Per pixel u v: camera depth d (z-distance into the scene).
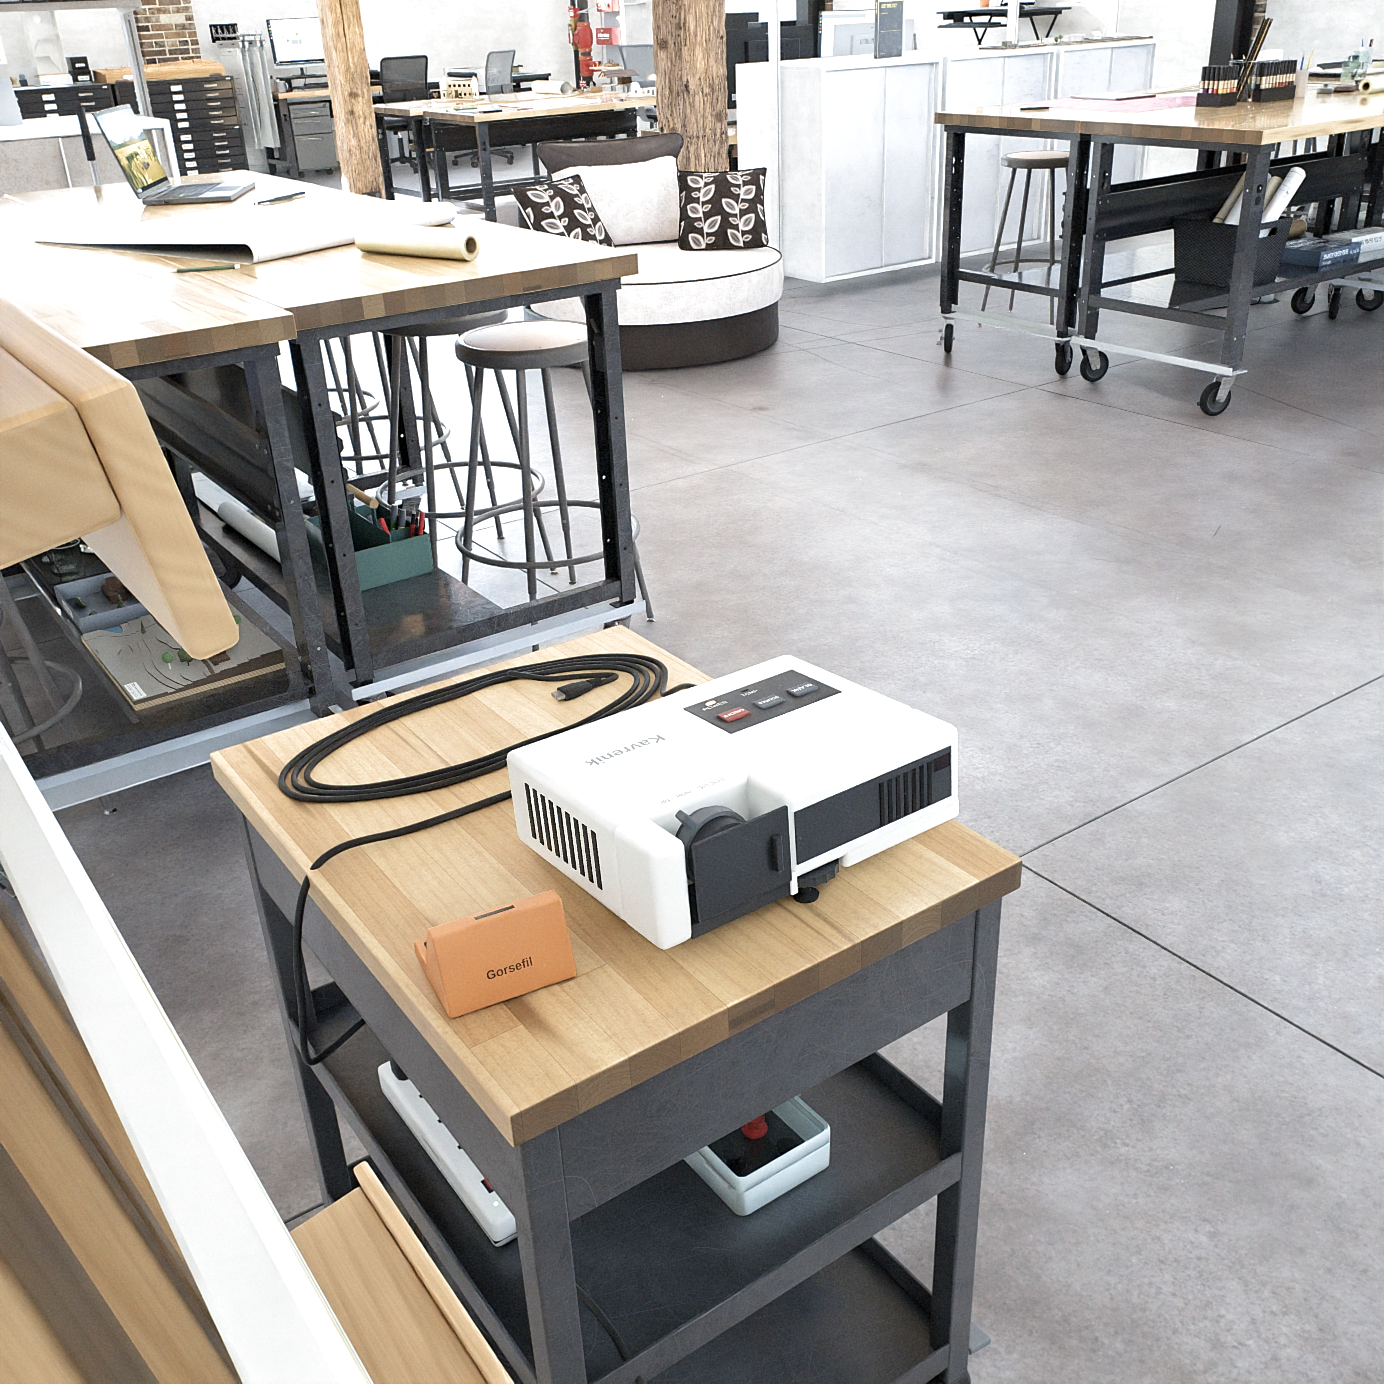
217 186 4.101
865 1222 1.212
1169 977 2.228
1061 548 3.914
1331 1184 1.837
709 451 4.871
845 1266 1.509
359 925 1.091
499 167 13.403
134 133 4.029
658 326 5.824
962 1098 1.240
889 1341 1.423
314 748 1.349
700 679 1.457
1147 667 3.224
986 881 1.117
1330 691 3.082
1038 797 2.732
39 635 3.649
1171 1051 2.076
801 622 3.529
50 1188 0.275
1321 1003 2.158
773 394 5.520
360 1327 0.665
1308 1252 1.742
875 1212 1.216
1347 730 2.922
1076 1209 1.817
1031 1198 1.836
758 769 1.073
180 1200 0.090
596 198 6.351
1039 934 2.342
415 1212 1.245
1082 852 2.555
